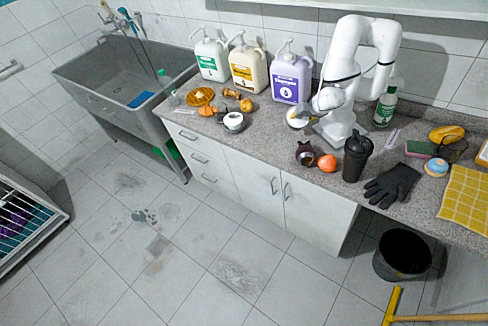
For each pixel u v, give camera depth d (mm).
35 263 1990
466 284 1122
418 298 1426
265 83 1426
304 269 1631
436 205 859
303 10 1100
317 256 1669
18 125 2101
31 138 2210
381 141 1073
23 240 1919
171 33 1759
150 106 1592
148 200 2201
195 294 1646
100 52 2356
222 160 1469
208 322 1530
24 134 2158
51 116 2272
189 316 1568
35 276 1918
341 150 1079
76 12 2132
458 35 848
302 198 1224
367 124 1147
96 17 2212
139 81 2433
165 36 1824
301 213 1355
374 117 1114
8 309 1790
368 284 1514
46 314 1722
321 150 1097
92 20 2249
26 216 2057
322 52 1193
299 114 960
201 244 1861
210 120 1351
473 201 842
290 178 1152
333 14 1039
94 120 2603
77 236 2086
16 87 1999
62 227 2170
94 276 1839
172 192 2212
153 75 2337
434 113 1061
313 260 1657
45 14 1976
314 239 1514
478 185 874
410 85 1060
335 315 1443
